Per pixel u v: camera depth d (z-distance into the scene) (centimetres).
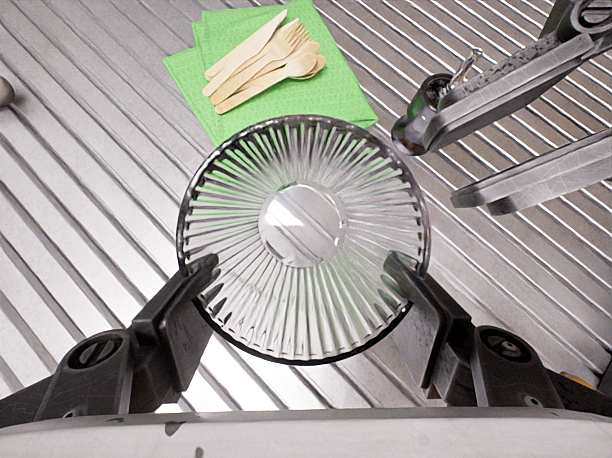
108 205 28.7
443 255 29.7
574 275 30.1
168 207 29.1
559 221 32.1
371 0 40.2
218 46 33.9
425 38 38.8
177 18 36.6
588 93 38.2
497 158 33.8
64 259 27.8
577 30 6.3
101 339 5.5
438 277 29.0
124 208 28.7
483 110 7.1
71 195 28.7
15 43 33.6
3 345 24.4
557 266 30.3
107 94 33.9
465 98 7.2
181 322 6.6
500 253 30.2
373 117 32.5
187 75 33.2
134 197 30.3
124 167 30.0
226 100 30.5
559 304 29.1
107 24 35.5
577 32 6.4
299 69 31.3
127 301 26.1
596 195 33.3
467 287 28.9
